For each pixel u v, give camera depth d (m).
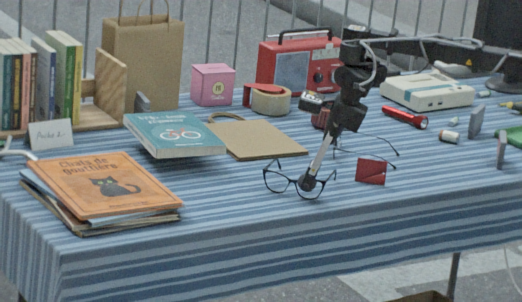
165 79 3.125
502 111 3.432
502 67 2.560
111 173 2.633
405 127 3.226
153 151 2.734
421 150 3.078
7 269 2.583
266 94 3.186
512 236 3.007
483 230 2.947
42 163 2.645
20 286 2.529
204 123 3.098
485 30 3.507
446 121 3.302
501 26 3.530
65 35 2.951
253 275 2.623
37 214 2.506
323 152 2.631
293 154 2.948
